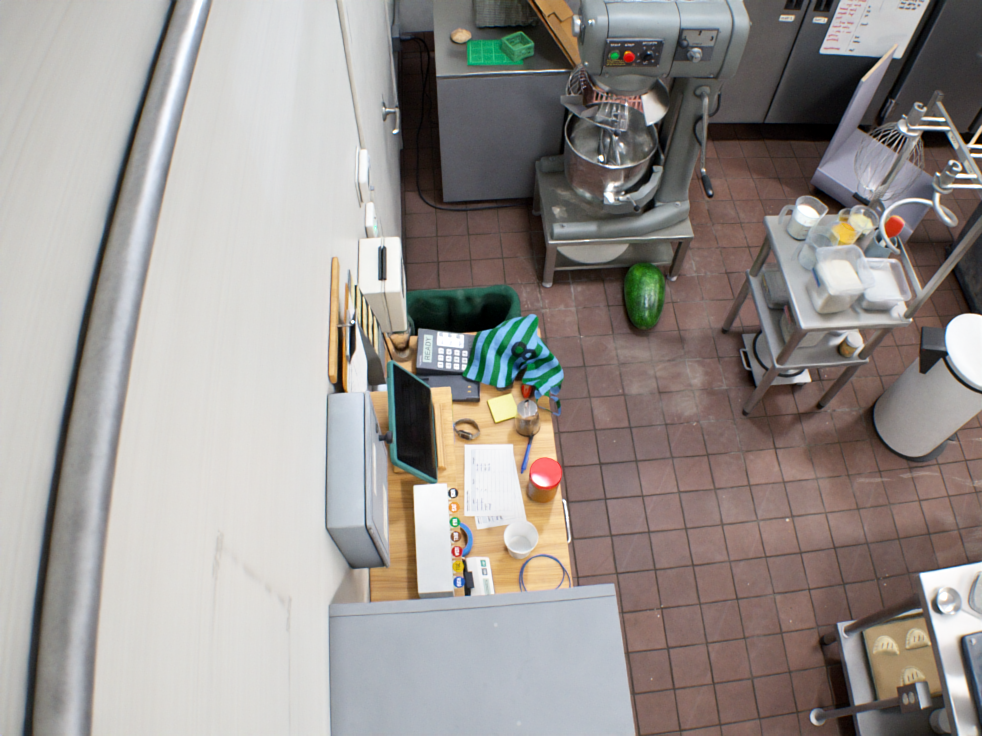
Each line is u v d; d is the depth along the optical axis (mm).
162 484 532
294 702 860
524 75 3148
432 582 1587
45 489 365
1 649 304
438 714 1069
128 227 444
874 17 3327
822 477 3183
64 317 399
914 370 2967
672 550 3018
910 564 2990
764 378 3036
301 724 881
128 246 438
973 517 3092
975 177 2134
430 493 1684
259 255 871
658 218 3315
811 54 3539
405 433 1672
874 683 2506
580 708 1077
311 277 1207
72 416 383
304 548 1010
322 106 1393
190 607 562
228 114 753
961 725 1845
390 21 3678
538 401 2273
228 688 628
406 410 1708
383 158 2848
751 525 3074
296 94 1134
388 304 1855
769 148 4144
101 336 405
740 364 3448
